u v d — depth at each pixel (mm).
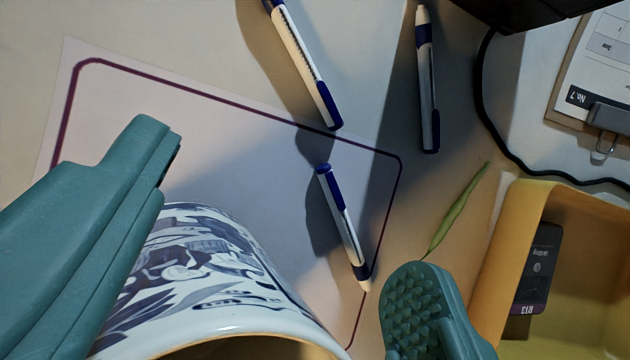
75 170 55
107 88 204
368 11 268
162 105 217
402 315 112
